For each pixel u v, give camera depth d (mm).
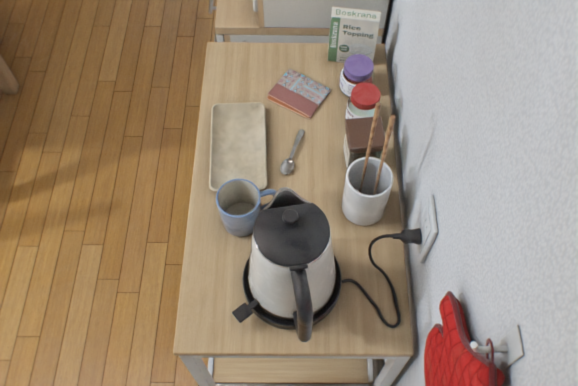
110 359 1870
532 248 538
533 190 537
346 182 1051
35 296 1971
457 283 785
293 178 1180
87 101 2383
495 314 636
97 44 2538
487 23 670
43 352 1879
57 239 2076
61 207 2140
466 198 747
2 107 2363
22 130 2308
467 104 746
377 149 1106
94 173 2214
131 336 1907
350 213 1106
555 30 494
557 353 485
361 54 1248
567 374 467
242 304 1006
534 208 534
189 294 1057
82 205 2145
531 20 544
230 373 1401
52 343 1893
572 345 459
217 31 1398
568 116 469
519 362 567
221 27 1387
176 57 2506
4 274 2009
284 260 854
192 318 1035
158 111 2362
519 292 568
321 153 1211
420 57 1032
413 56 1094
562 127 479
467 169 744
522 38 566
